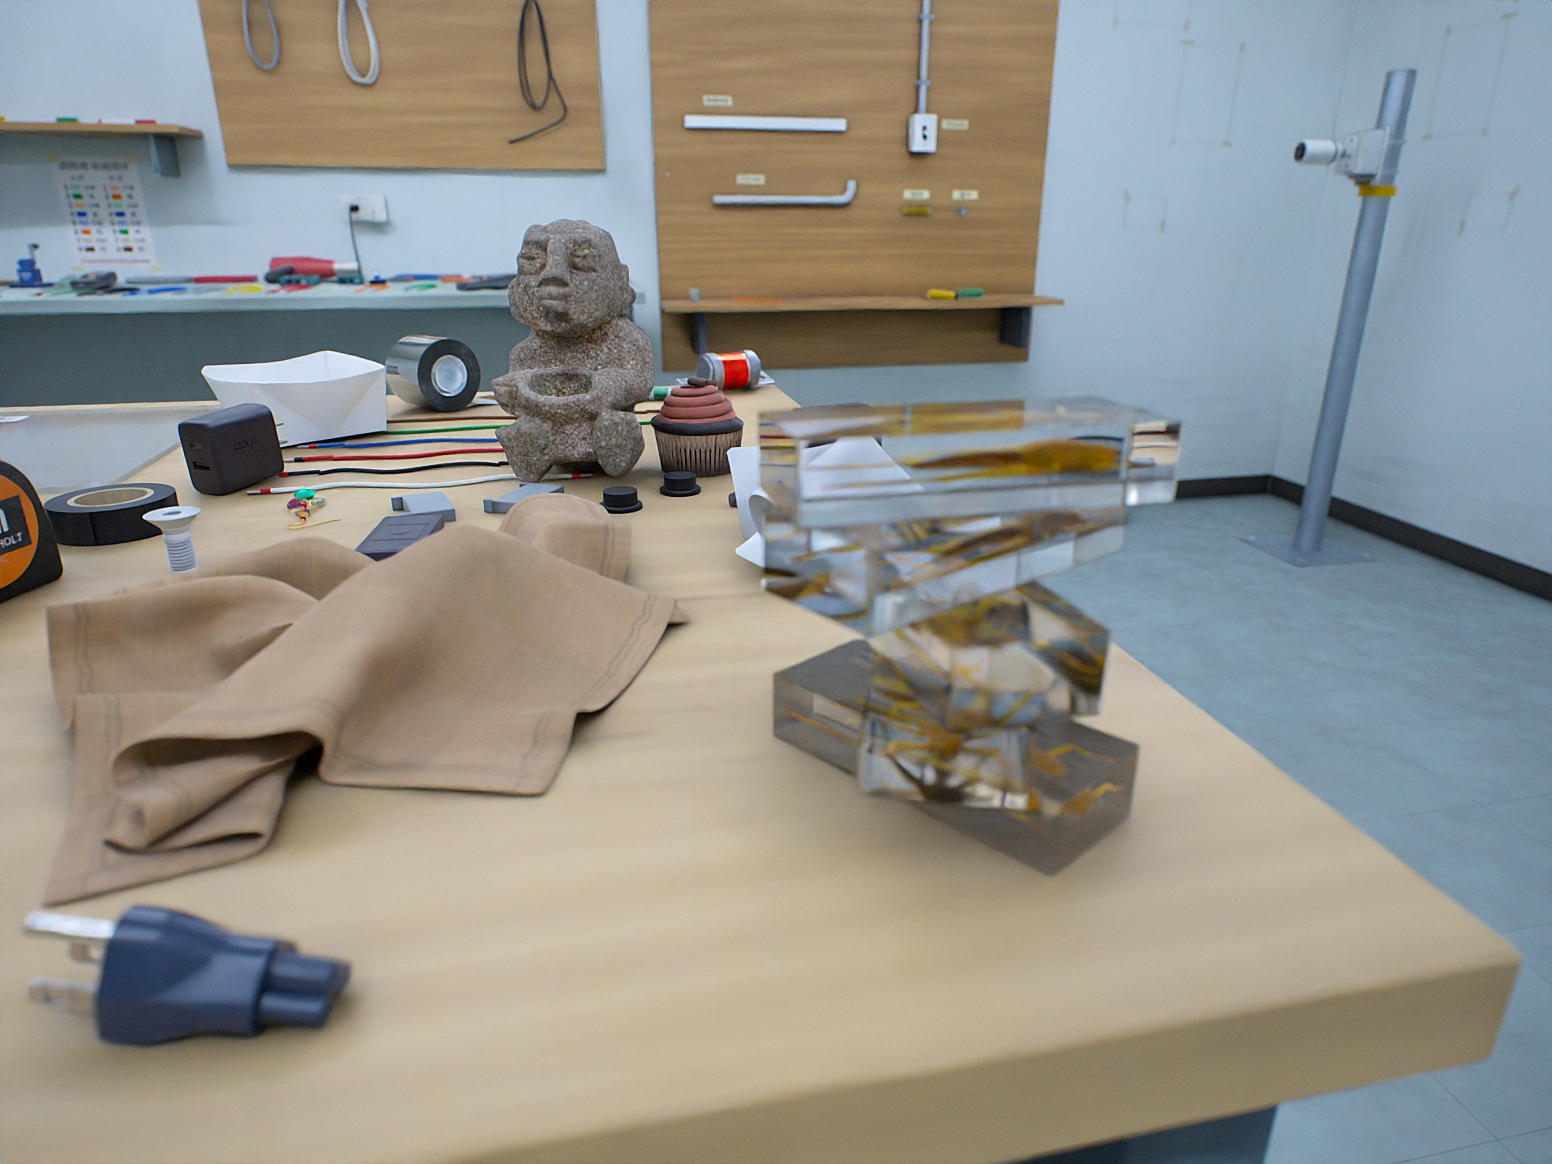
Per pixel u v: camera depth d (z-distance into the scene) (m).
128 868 0.265
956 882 0.262
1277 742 2.058
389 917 0.249
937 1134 0.213
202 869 0.267
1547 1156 1.150
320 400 0.743
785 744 0.331
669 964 0.233
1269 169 3.467
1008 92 3.162
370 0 2.704
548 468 0.647
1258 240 3.550
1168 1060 0.222
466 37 2.783
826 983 0.228
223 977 0.208
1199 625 2.650
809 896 0.257
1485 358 2.964
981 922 0.248
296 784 0.307
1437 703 2.226
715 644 0.408
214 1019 0.207
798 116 3.049
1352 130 3.389
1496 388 2.936
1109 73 3.231
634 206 3.052
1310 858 0.273
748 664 0.390
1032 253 3.362
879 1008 0.221
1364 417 3.431
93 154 2.704
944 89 3.116
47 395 2.878
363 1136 0.189
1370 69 3.296
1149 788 0.306
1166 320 3.578
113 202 2.752
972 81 3.126
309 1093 0.199
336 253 2.917
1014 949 0.238
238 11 2.648
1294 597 2.849
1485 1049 0.247
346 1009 0.220
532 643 0.377
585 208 3.024
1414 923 0.248
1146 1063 0.220
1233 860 0.272
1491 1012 0.242
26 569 0.459
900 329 3.352
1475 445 3.019
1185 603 2.802
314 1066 0.205
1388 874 0.266
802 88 3.024
